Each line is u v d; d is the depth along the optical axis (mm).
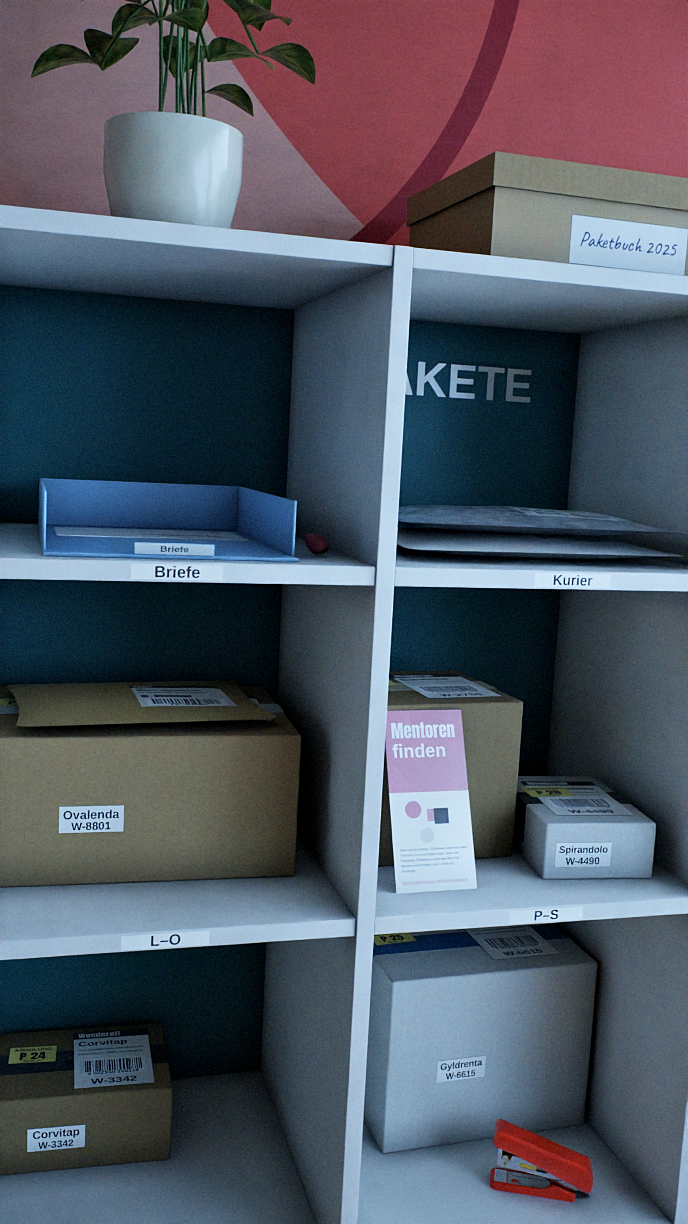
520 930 1665
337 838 1310
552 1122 1590
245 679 1612
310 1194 1408
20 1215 1361
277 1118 1585
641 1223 1405
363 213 1574
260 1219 1376
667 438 1441
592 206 1283
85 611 1539
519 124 1614
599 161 1654
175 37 1285
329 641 1356
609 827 1379
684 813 1394
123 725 1322
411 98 1569
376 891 1312
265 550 1253
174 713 1324
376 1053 1540
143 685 1428
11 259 1230
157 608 1564
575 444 1681
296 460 1531
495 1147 1544
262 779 1317
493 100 1599
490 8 1580
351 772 1259
